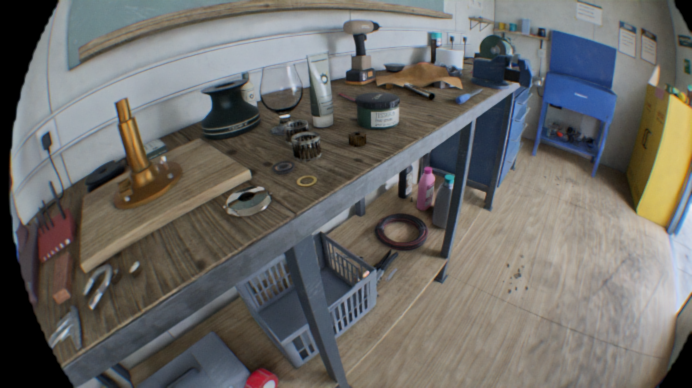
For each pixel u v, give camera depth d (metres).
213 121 0.571
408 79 1.088
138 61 0.519
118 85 0.469
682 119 0.970
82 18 0.293
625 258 1.217
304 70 0.995
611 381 0.604
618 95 1.924
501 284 1.249
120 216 0.305
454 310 1.152
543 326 0.994
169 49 0.582
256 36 0.787
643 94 1.682
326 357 0.632
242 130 0.598
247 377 0.645
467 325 1.074
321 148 0.514
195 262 0.267
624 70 1.756
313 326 0.549
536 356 0.872
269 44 0.794
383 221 1.404
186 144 0.530
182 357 0.620
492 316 1.096
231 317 0.943
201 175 0.404
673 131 1.088
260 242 0.307
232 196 0.365
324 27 0.986
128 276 0.234
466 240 1.550
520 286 1.220
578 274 1.211
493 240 1.532
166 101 0.634
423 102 0.779
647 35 1.333
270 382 0.694
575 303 1.056
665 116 1.136
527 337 0.965
